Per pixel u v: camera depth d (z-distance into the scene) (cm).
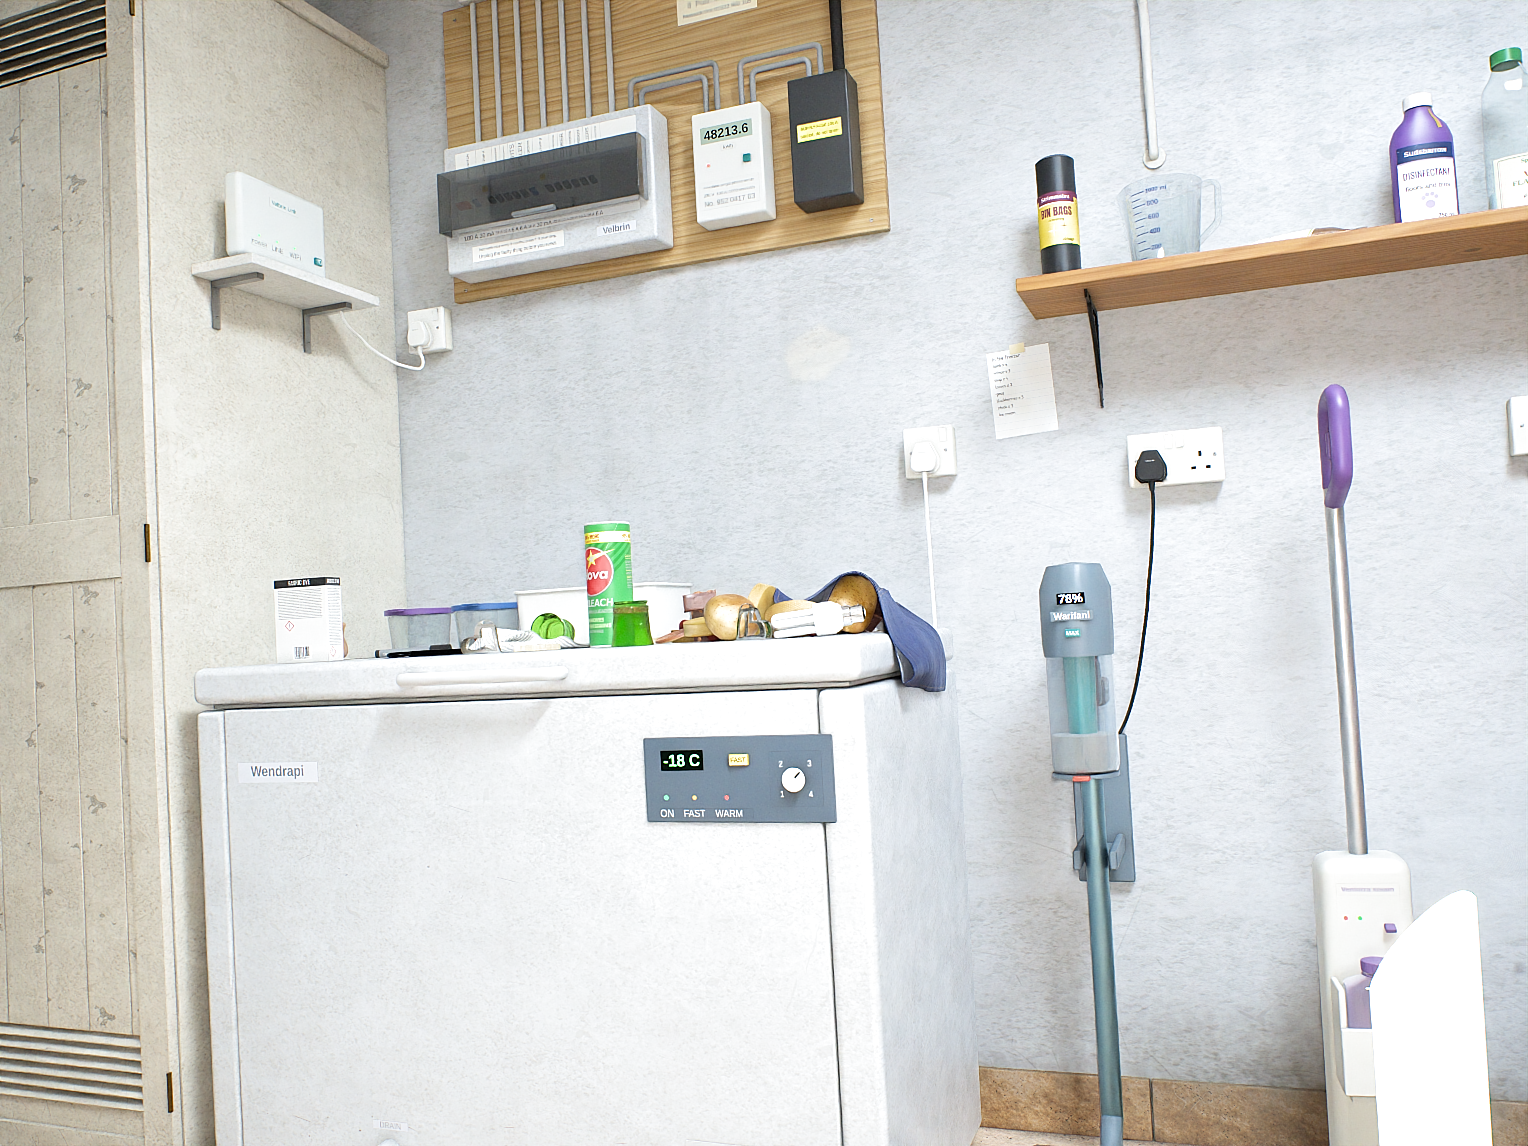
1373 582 188.7
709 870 157.6
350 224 241.1
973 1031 198.0
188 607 197.3
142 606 191.1
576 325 238.2
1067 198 193.3
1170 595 199.3
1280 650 193.3
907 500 214.5
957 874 194.2
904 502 214.7
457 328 247.7
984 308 210.3
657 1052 159.8
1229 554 196.2
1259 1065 193.3
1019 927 206.7
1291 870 192.1
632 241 223.7
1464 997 16.5
